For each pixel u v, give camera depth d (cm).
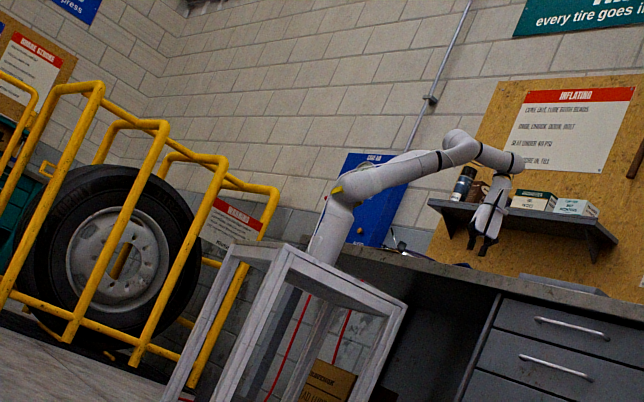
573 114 311.5
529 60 345.8
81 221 403.1
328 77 468.2
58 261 398.4
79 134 363.8
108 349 425.4
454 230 335.1
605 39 317.8
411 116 393.4
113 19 650.7
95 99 365.4
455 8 401.1
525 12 358.8
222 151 534.3
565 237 291.4
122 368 399.4
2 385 227.1
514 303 218.6
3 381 233.6
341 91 451.3
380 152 400.8
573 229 277.8
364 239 368.4
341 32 477.5
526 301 218.8
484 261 316.4
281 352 397.1
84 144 654.9
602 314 193.3
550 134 316.4
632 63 302.9
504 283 218.1
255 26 573.8
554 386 198.9
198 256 447.5
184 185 557.8
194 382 425.6
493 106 348.1
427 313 327.6
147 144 640.3
